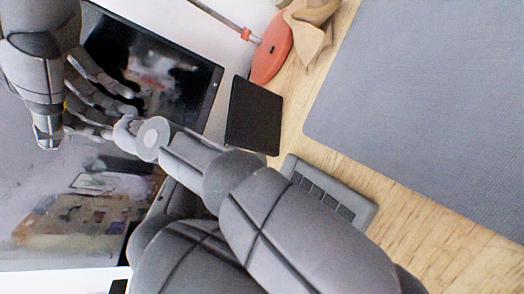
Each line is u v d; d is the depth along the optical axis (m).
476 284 0.102
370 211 0.146
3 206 0.297
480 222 0.103
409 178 0.136
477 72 0.118
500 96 0.107
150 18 0.387
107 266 0.416
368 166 0.163
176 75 0.299
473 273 0.104
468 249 0.107
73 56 0.217
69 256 0.374
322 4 0.251
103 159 0.317
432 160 0.127
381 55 0.177
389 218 0.144
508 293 0.093
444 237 0.117
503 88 0.107
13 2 0.118
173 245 0.051
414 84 0.147
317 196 0.189
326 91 0.229
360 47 0.200
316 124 0.230
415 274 0.124
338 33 0.239
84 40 0.246
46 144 0.208
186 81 0.308
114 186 0.343
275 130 0.295
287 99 0.307
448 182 0.118
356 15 0.215
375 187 0.158
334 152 0.203
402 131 0.147
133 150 0.087
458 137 0.119
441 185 0.120
